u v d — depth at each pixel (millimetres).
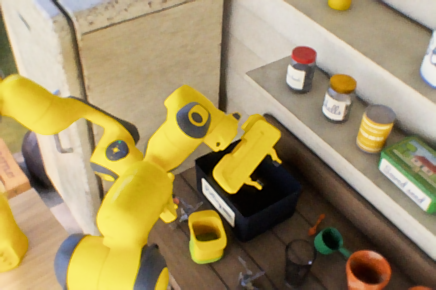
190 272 1655
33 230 1875
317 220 1817
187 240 1740
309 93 1602
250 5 1879
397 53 1220
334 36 1266
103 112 1528
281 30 1784
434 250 1587
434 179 1284
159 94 2000
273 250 1724
